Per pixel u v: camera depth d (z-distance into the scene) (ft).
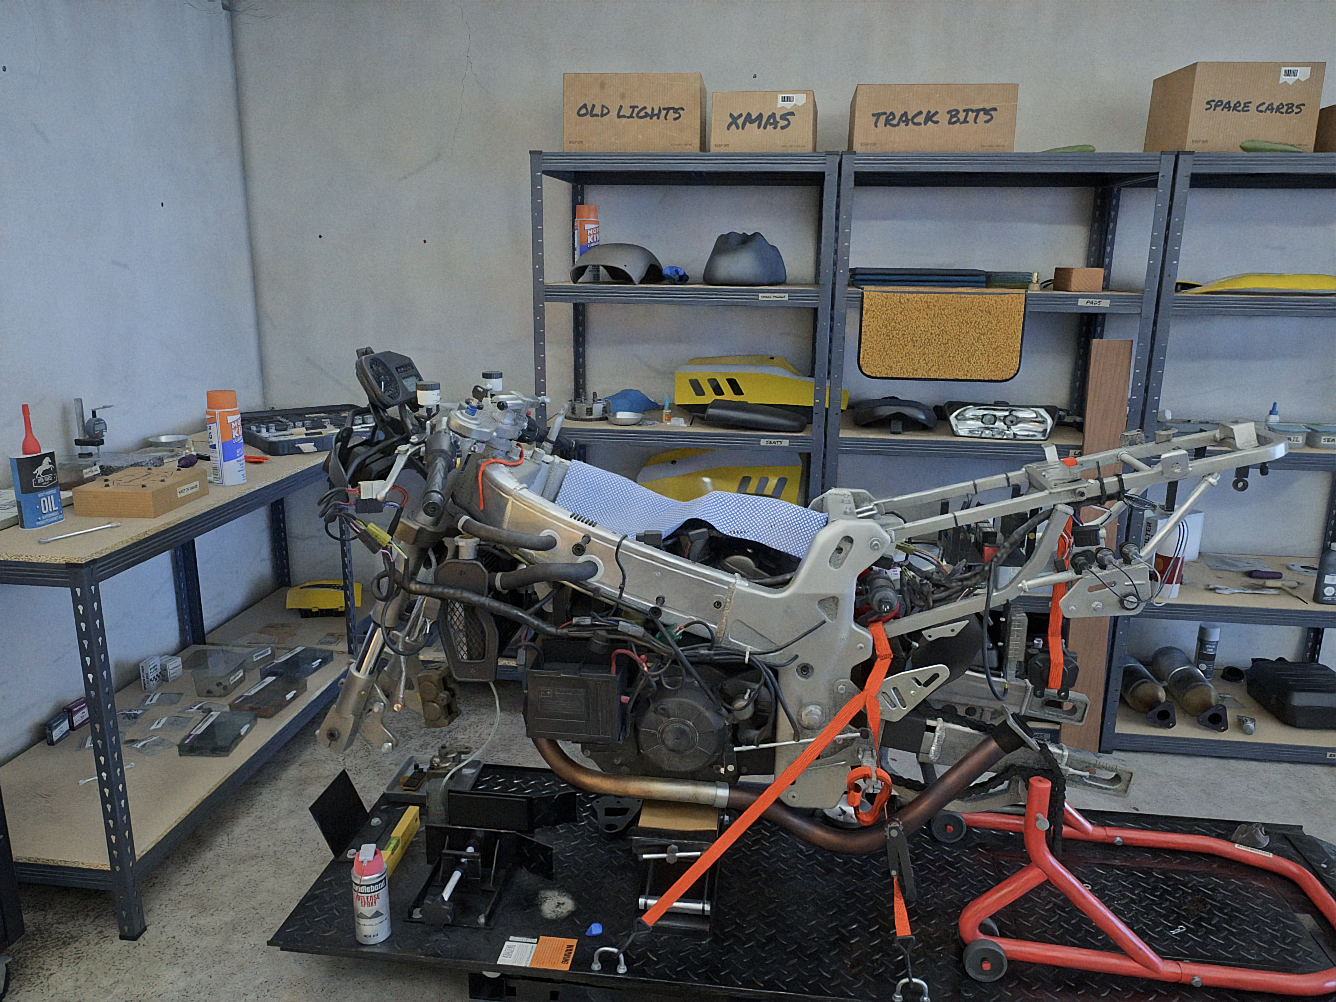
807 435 9.784
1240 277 9.399
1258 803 9.273
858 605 5.879
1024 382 11.309
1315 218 10.528
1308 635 11.554
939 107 9.287
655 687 5.820
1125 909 6.579
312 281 12.058
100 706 6.766
